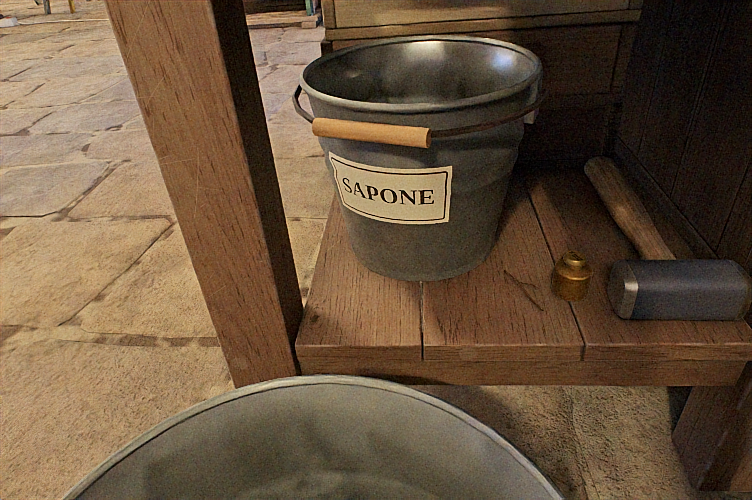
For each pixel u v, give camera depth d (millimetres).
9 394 671
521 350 411
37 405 652
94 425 620
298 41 2201
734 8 609
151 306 800
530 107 383
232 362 435
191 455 314
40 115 1621
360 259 510
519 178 634
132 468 290
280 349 422
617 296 420
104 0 276
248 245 363
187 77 297
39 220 1061
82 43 2503
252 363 434
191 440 310
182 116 311
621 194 530
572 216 555
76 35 2678
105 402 648
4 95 1841
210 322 760
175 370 685
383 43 520
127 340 744
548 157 638
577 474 526
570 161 640
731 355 400
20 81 1999
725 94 631
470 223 445
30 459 587
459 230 445
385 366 444
